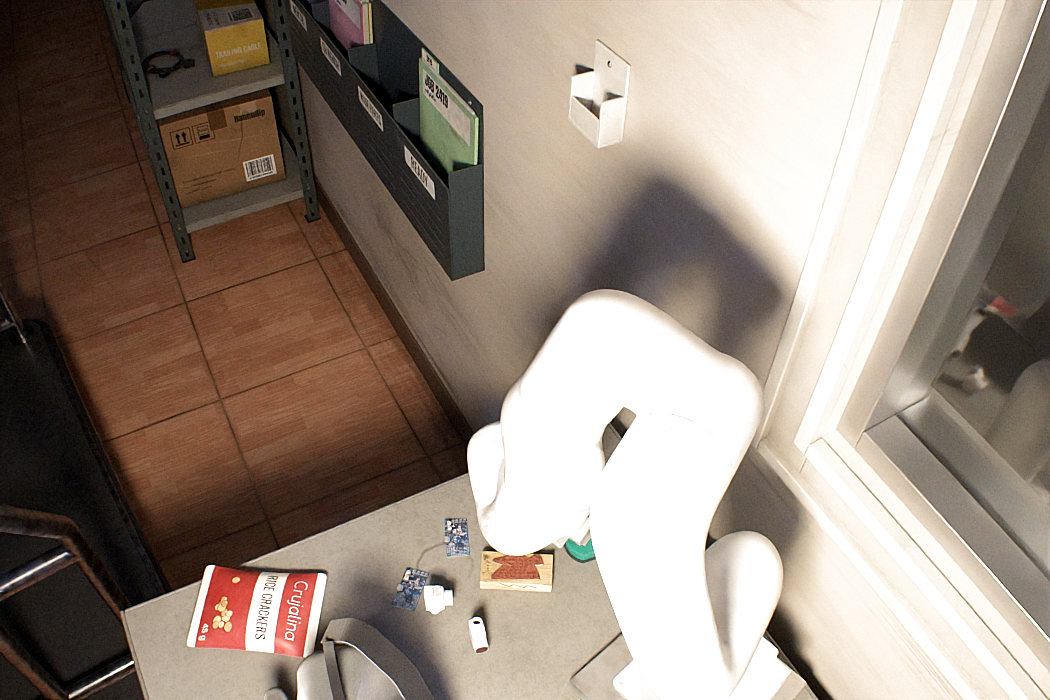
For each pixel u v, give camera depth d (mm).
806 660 1020
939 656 753
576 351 619
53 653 1392
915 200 633
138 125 2802
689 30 817
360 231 2369
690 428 581
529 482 696
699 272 956
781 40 710
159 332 2327
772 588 721
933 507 765
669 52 859
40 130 3022
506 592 1028
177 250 2560
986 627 710
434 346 2073
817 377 811
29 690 1341
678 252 980
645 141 960
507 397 737
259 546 1894
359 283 2478
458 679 951
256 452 2068
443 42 1382
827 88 684
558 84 1091
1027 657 692
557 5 1022
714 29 784
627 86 946
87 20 3657
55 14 3719
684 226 951
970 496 774
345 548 1060
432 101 1484
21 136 2997
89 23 3634
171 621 979
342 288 2463
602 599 1025
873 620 869
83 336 2308
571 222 1197
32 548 1531
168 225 2640
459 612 1008
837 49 657
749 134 796
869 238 687
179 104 2182
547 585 1015
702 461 570
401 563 1049
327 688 780
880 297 712
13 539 1541
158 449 2061
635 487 554
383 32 1620
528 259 1378
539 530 718
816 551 928
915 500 784
